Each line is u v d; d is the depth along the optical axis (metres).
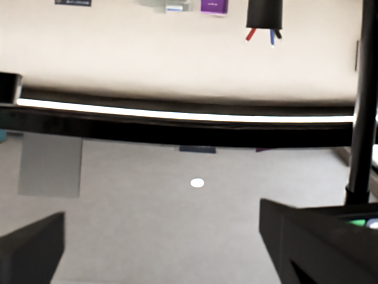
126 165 3.025
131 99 0.631
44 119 0.472
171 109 0.591
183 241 1.972
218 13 0.581
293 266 0.057
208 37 0.662
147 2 0.421
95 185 2.551
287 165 3.386
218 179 2.952
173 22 0.653
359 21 0.707
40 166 0.593
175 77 0.651
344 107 0.690
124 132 0.490
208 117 0.537
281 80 0.681
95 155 3.150
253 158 3.533
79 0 0.575
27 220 1.932
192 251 1.880
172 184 2.760
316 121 0.553
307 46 0.690
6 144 3.057
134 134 0.492
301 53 0.688
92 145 3.395
